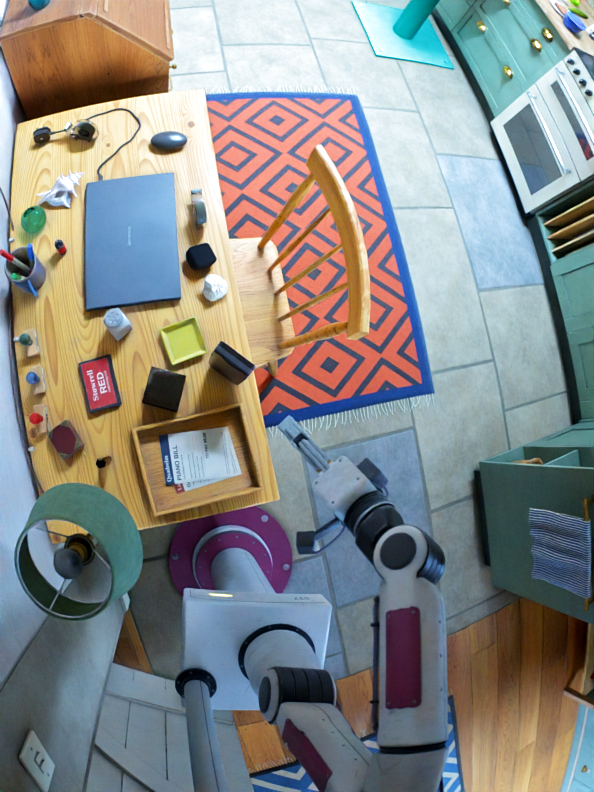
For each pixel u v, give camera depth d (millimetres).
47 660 667
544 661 2060
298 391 1835
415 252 2033
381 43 2139
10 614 597
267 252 1384
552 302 2215
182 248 1036
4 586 615
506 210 2217
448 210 2110
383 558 485
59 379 941
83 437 945
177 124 1058
